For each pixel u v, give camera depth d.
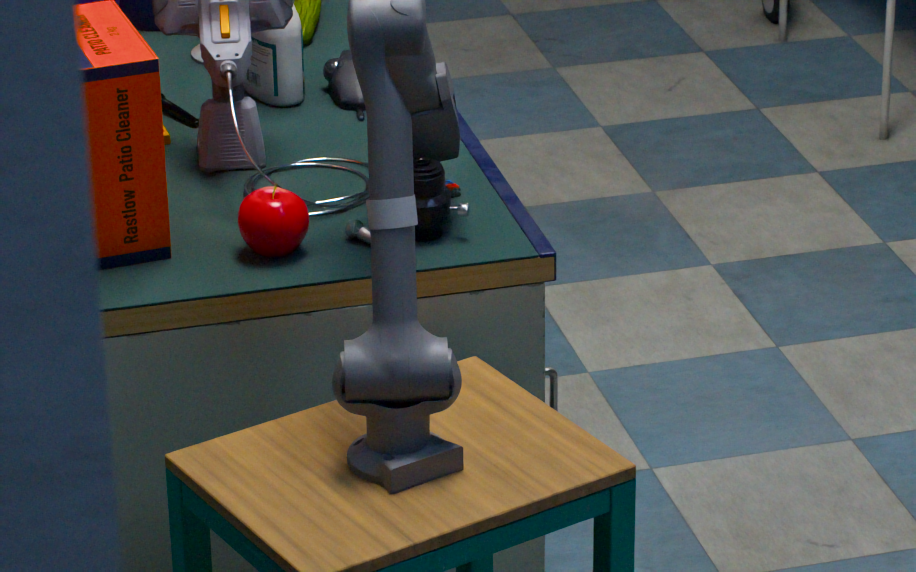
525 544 3.233
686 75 5.164
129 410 3.020
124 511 3.073
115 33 3.033
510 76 5.169
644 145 4.866
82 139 0.801
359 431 2.885
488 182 3.249
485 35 5.364
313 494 2.769
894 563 3.607
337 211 3.176
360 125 3.410
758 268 4.412
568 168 4.779
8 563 0.856
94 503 0.855
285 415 3.074
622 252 4.471
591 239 4.517
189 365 3.016
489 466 2.816
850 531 3.681
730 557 3.625
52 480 0.847
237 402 3.051
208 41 3.223
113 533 0.861
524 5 5.513
